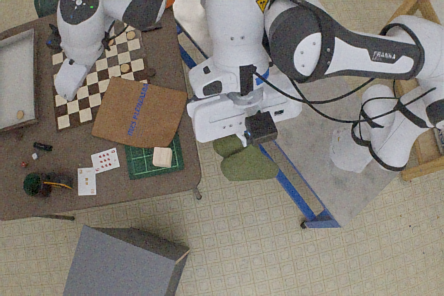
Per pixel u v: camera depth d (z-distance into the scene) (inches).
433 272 67.41
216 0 17.86
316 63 16.43
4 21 79.88
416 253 68.45
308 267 67.97
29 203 41.97
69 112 44.61
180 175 43.15
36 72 45.36
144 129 44.13
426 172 61.39
